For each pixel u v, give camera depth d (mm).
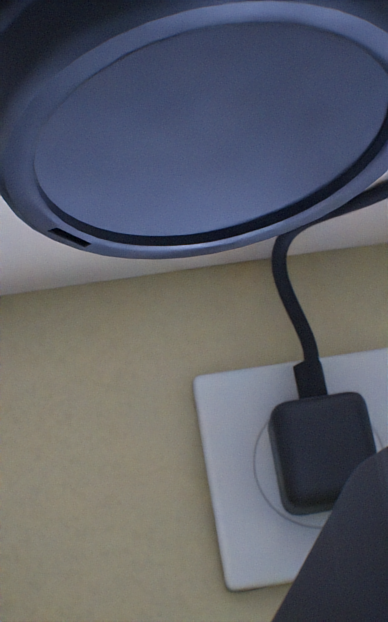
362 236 402
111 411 384
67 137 120
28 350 394
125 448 379
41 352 393
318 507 343
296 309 373
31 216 130
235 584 349
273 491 362
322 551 85
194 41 108
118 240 142
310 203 144
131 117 119
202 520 368
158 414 384
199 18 102
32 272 386
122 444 379
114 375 390
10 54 109
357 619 77
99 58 105
